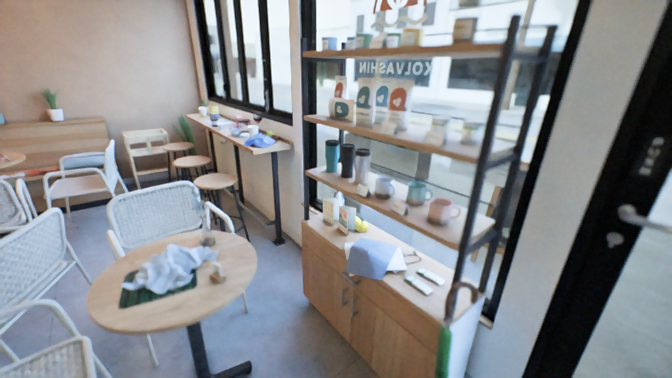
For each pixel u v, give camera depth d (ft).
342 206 5.406
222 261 4.052
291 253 8.330
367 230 5.502
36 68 10.030
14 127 9.765
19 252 4.378
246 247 4.377
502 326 4.141
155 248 4.306
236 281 3.682
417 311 3.795
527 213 3.555
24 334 5.715
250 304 6.516
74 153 10.928
